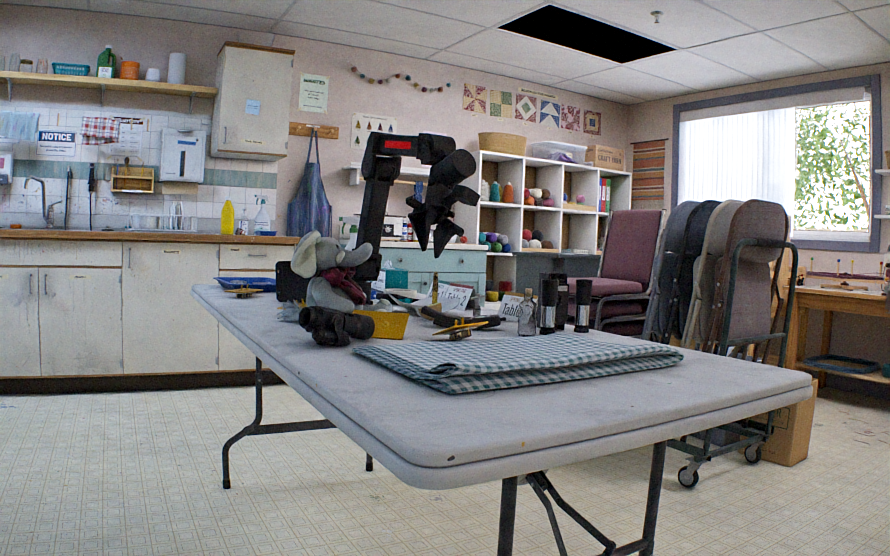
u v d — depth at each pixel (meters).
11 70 3.116
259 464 2.325
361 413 0.675
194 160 3.660
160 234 3.142
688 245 2.341
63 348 2.924
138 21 3.494
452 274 4.170
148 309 3.157
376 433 0.633
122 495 1.886
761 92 4.409
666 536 1.828
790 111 4.241
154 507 1.834
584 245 5.228
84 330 2.980
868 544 1.655
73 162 3.368
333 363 0.928
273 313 1.460
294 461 2.393
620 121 5.678
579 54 4.234
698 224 2.331
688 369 0.975
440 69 4.652
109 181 3.494
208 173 3.819
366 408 0.692
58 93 3.285
